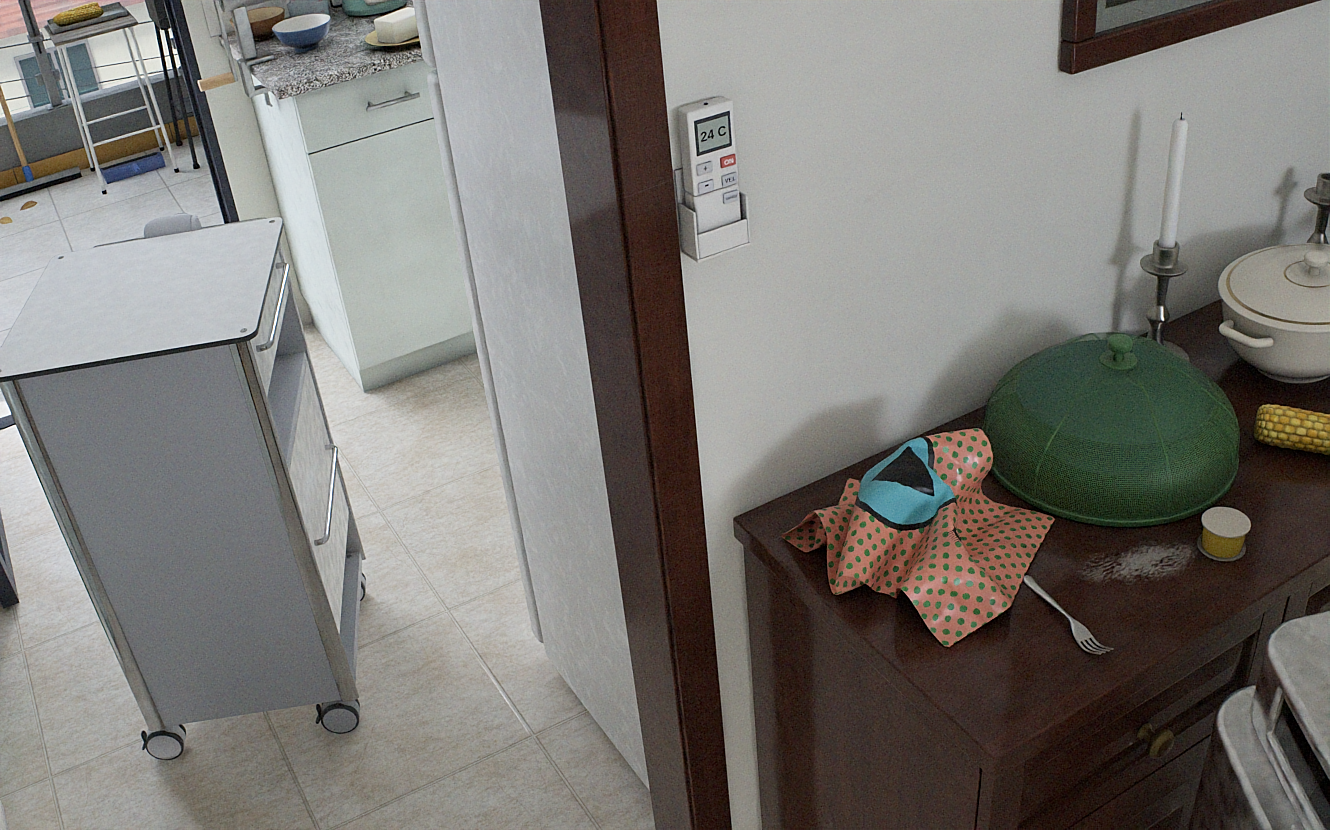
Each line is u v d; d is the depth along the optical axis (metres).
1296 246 1.673
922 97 1.382
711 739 1.674
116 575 2.170
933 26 1.346
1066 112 1.505
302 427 2.322
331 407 3.443
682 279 1.317
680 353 1.359
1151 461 1.388
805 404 1.500
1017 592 1.346
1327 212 1.747
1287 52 1.670
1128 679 1.228
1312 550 1.350
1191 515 1.414
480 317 2.111
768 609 1.528
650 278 1.296
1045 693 1.223
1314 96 1.744
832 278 1.433
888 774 1.397
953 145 1.436
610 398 1.447
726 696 1.665
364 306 3.311
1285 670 1.065
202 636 2.267
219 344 1.952
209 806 2.314
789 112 1.303
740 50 1.240
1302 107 1.741
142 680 2.297
